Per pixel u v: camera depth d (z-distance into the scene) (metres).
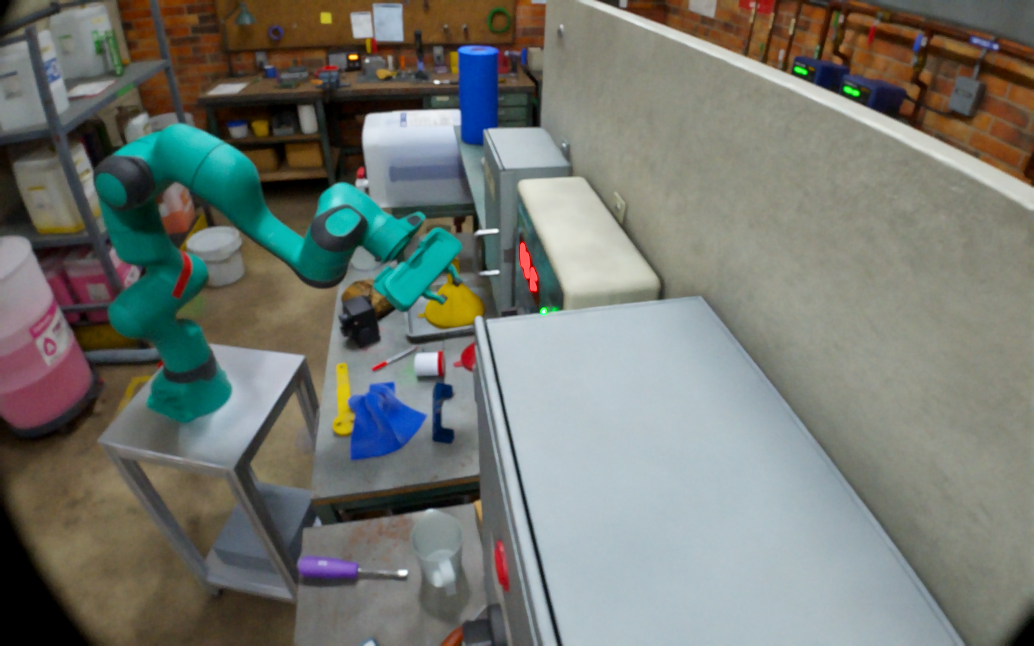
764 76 0.253
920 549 0.179
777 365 0.263
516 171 0.575
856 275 0.207
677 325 0.304
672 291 0.372
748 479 0.217
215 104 3.433
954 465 0.165
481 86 1.319
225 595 1.592
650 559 0.186
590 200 0.488
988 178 0.150
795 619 0.167
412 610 0.878
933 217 0.170
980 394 0.156
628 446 0.230
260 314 2.859
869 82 2.077
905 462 0.187
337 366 1.446
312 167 4.009
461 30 4.200
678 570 0.183
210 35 3.737
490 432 0.247
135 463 1.221
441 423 1.318
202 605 1.551
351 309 1.486
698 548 0.190
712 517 0.201
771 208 0.258
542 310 0.453
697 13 3.988
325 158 3.833
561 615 0.168
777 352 0.262
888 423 0.195
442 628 0.856
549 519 0.198
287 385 1.354
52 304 1.927
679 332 0.299
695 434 0.237
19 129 1.899
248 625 1.521
